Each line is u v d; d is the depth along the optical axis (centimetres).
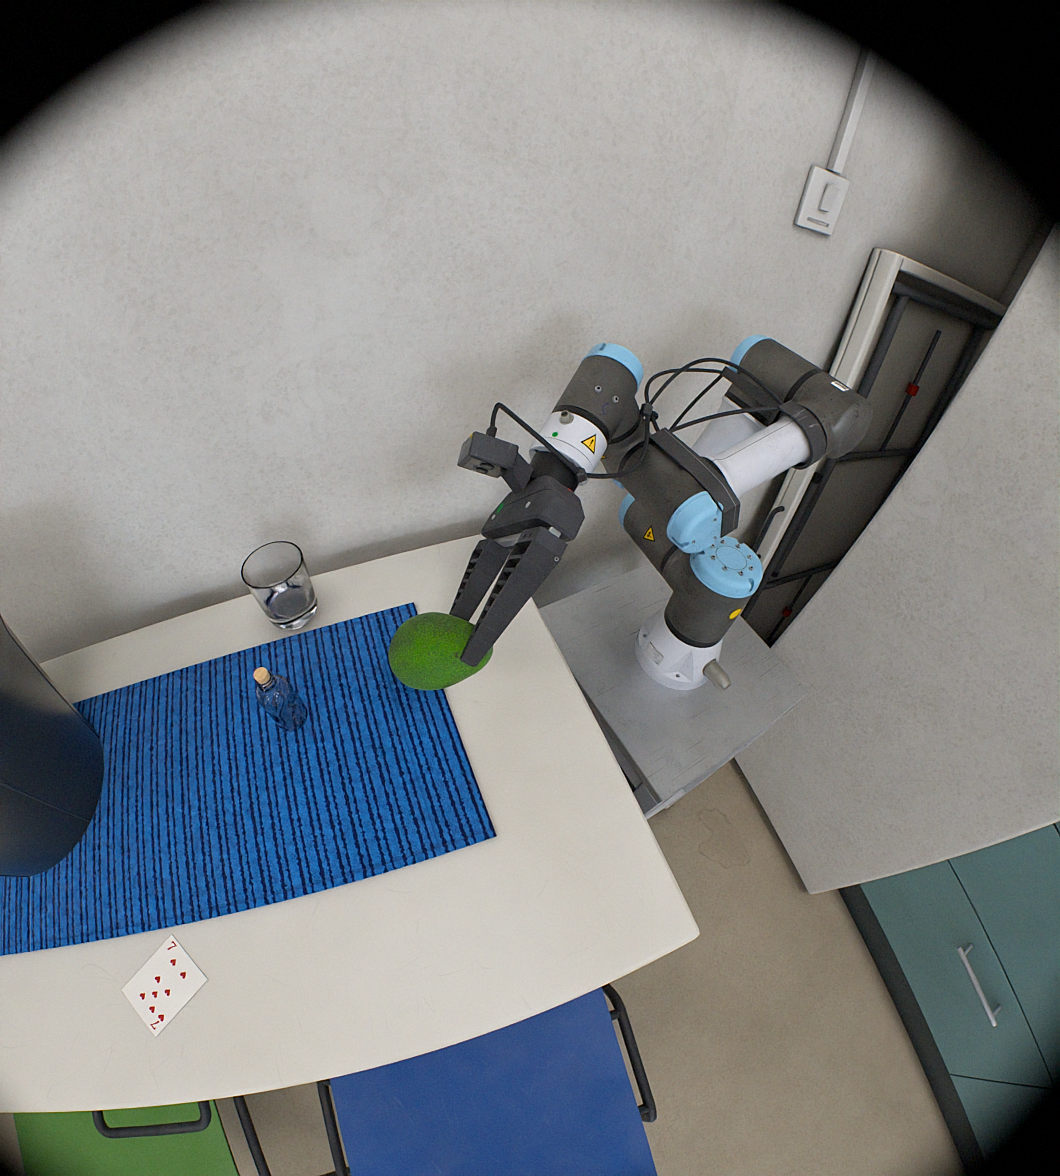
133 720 50.0
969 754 56.1
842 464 85.2
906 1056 75.7
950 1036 63.0
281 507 58.2
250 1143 43.8
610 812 46.9
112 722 49.6
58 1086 26.1
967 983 60.6
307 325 41.0
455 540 69.2
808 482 80.9
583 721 52.8
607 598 73.0
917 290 51.4
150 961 35.3
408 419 54.9
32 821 33.3
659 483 41.3
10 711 30.3
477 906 41.3
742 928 100.5
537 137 31.4
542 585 93.8
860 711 78.2
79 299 28.7
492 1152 45.3
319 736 50.3
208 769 47.3
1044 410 33.9
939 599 57.3
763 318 56.1
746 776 119.1
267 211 30.4
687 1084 79.6
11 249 22.1
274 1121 72.3
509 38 22.9
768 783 110.5
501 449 37.2
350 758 49.0
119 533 50.2
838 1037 81.9
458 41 22.5
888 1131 65.1
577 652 67.0
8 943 32.9
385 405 52.2
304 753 49.1
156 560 56.0
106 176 21.9
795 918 100.9
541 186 35.8
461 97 26.8
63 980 32.5
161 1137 41.0
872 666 73.4
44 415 34.9
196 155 24.0
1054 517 36.9
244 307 36.8
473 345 49.4
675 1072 81.5
